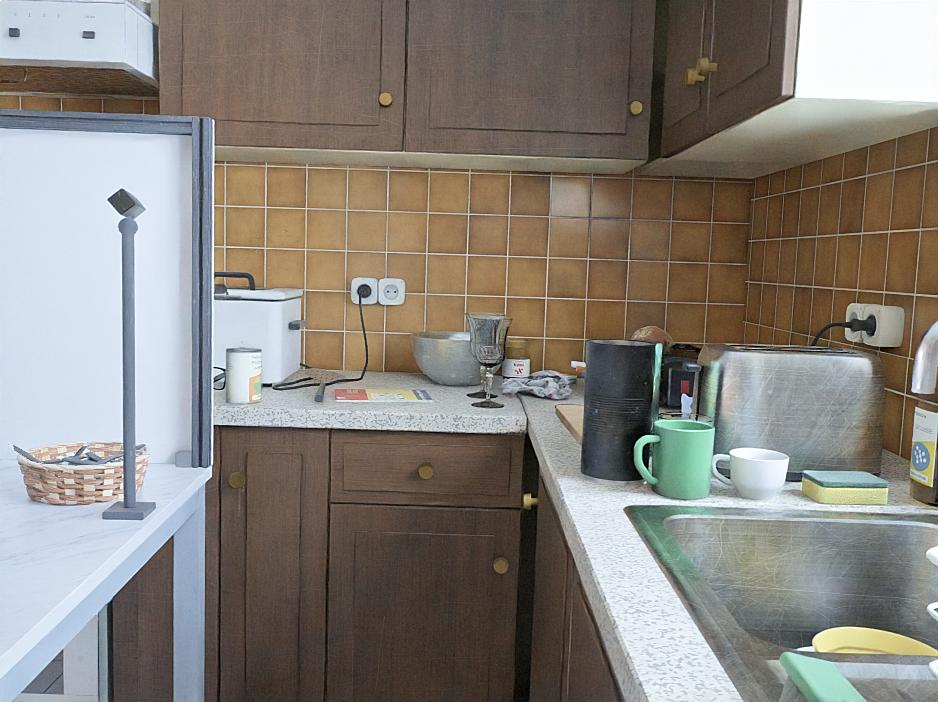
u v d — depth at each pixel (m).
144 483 1.492
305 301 2.359
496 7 1.962
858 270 1.680
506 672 1.845
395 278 2.350
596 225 2.337
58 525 1.252
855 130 1.482
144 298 1.602
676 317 2.362
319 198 2.331
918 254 1.459
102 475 1.347
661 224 2.336
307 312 2.362
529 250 2.344
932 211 1.420
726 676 0.672
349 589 1.827
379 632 1.833
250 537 1.812
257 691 1.846
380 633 1.833
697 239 2.340
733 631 0.750
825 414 1.280
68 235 1.586
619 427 1.234
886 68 1.211
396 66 1.980
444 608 1.827
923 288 1.440
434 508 1.810
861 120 1.383
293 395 1.939
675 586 0.849
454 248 2.344
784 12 1.212
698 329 2.365
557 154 2.000
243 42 1.971
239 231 2.340
